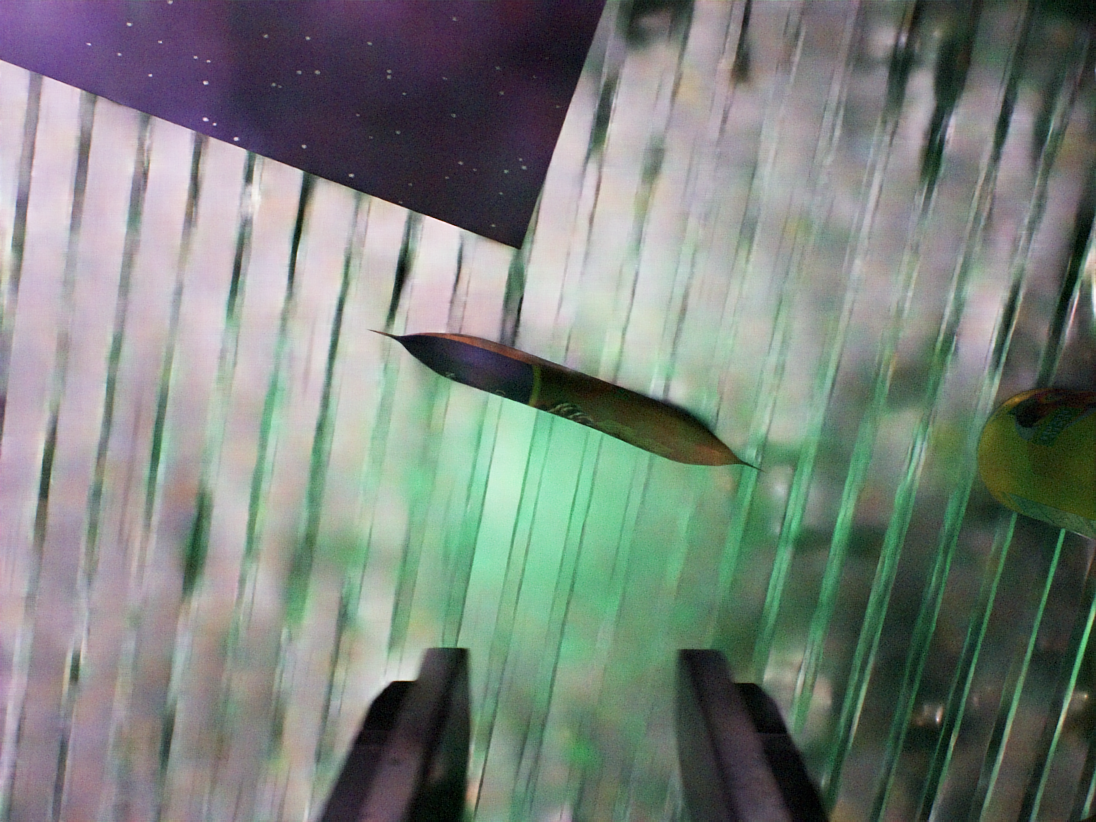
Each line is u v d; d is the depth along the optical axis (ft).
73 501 1.262
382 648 1.296
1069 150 1.205
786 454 1.260
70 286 1.245
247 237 1.251
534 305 1.229
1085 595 1.320
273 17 1.167
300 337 1.232
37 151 1.195
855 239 1.258
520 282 1.263
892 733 1.354
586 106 1.192
